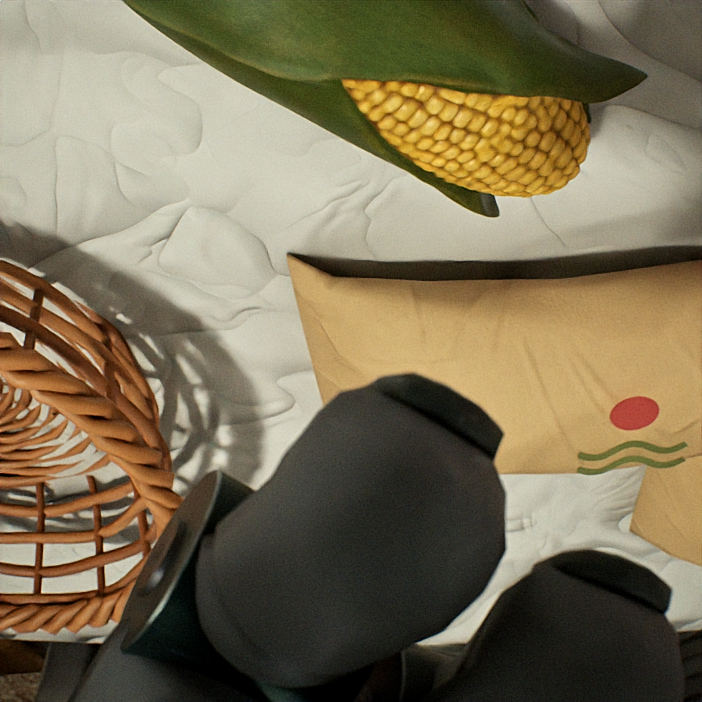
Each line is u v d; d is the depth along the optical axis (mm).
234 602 57
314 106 221
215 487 65
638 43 264
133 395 323
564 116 233
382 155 232
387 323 297
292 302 332
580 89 224
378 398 55
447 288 301
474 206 259
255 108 284
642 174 294
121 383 321
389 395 55
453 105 219
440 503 50
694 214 303
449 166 235
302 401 361
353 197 304
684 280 290
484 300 294
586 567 57
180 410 366
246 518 56
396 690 64
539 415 291
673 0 255
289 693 63
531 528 412
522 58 219
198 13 202
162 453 323
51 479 391
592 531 411
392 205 306
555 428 293
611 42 265
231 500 65
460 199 255
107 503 400
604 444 299
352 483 50
